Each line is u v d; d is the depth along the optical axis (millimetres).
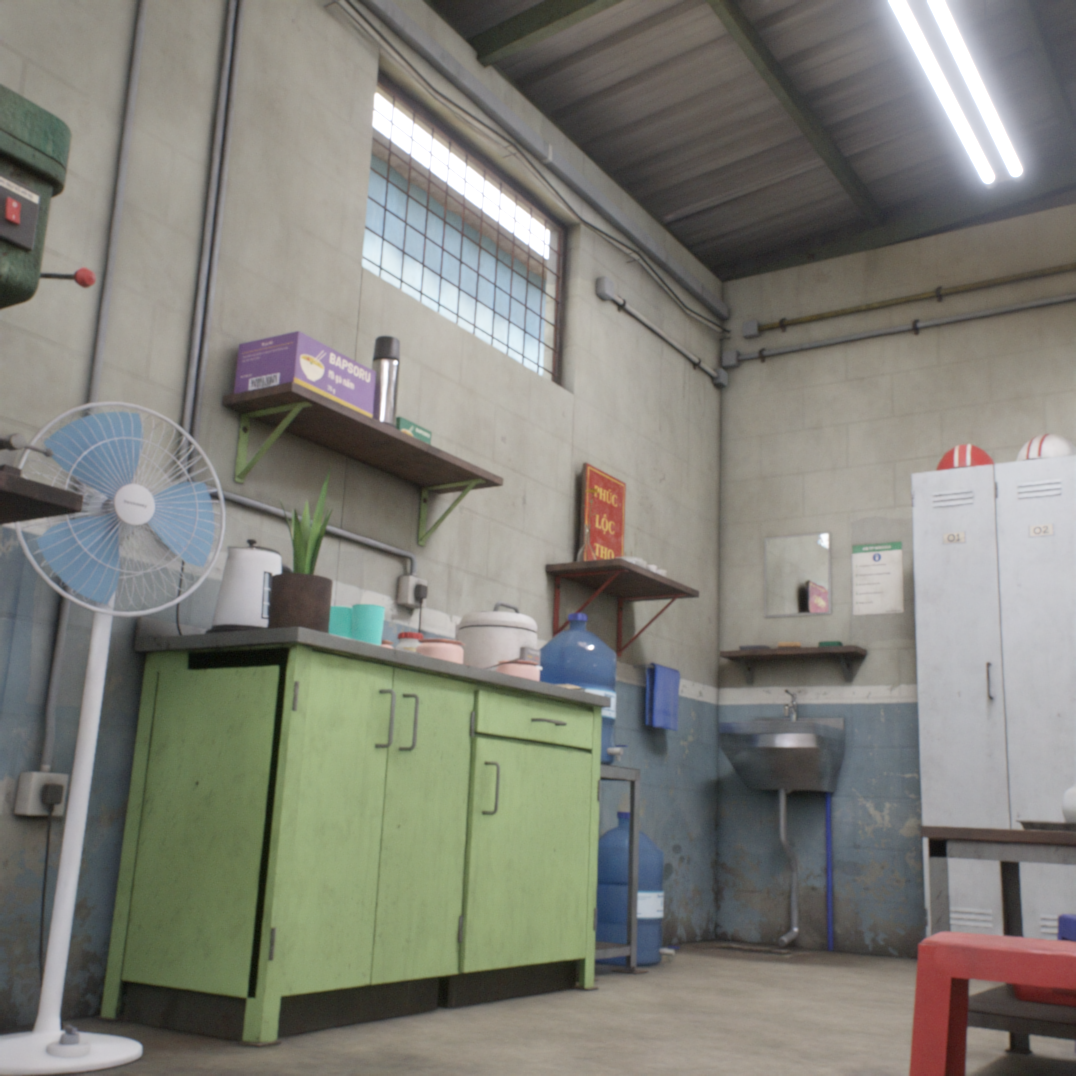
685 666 5123
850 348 5391
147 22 2958
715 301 5634
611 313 4842
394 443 3283
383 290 3629
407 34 3792
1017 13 4392
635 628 4779
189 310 2983
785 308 5610
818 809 5021
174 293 2948
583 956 3328
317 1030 2521
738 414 5622
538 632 4182
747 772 4948
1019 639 4301
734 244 5777
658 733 4863
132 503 2320
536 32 4055
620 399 4843
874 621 5065
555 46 4392
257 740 2503
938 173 5298
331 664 2585
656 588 4464
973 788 4276
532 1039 2519
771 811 5127
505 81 4319
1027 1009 2273
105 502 2289
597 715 3503
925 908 4268
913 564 5029
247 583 2733
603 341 4765
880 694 4986
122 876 2629
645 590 4510
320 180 3435
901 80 4686
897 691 4951
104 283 2765
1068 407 4834
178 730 2635
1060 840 2176
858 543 5175
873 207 5444
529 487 4215
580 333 4616
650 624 4604
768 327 5605
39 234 1946
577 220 4678
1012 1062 2542
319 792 2521
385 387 3257
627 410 4885
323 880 2509
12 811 2473
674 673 4857
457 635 3593
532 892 3147
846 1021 2986
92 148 2786
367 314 3556
